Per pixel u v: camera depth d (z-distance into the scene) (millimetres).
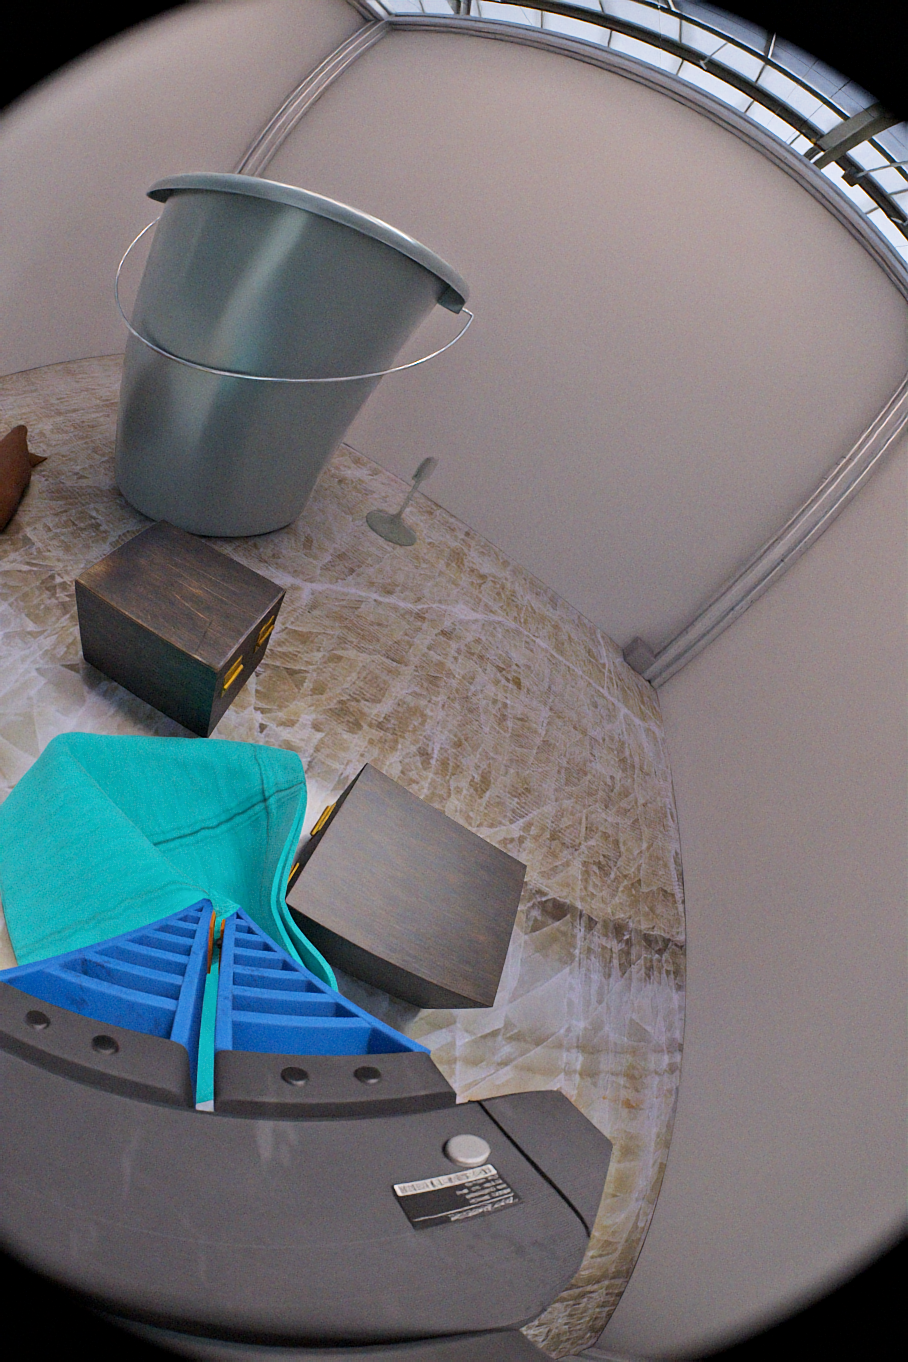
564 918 264
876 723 237
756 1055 165
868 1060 83
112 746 162
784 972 198
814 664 345
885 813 192
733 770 391
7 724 138
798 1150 70
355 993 168
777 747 347
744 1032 189
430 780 282
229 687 209
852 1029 113
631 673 612
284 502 319
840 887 199
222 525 294
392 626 364
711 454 444
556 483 542
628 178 232
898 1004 92
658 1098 184
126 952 62
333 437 298
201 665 171
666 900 331
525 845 290
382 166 286
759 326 310
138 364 180
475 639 423
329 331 197
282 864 143
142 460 232
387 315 209
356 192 322
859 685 273
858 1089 72
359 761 261
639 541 551
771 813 311
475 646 415
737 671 471
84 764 148
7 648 155
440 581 460
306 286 162
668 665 613
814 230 159
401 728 298
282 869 141
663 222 265
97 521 245
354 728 275
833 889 204
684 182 205
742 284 281
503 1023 191
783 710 363
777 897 251
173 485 249
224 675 186
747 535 486
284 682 266
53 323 263
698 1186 100
